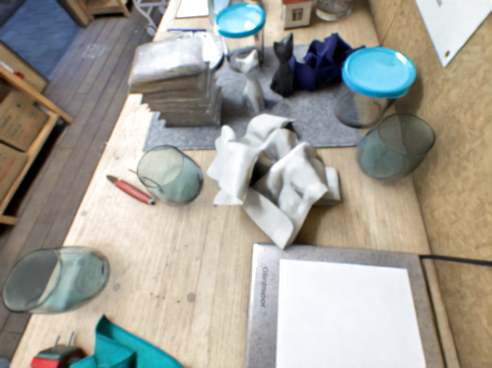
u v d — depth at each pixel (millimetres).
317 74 382
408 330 246
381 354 239
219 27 404
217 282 309
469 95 250
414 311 253
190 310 297
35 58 2204
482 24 236
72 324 304
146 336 289
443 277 278
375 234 315
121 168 411
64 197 1452
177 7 641
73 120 1762
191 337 283
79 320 306
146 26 2099
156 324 294
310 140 390
